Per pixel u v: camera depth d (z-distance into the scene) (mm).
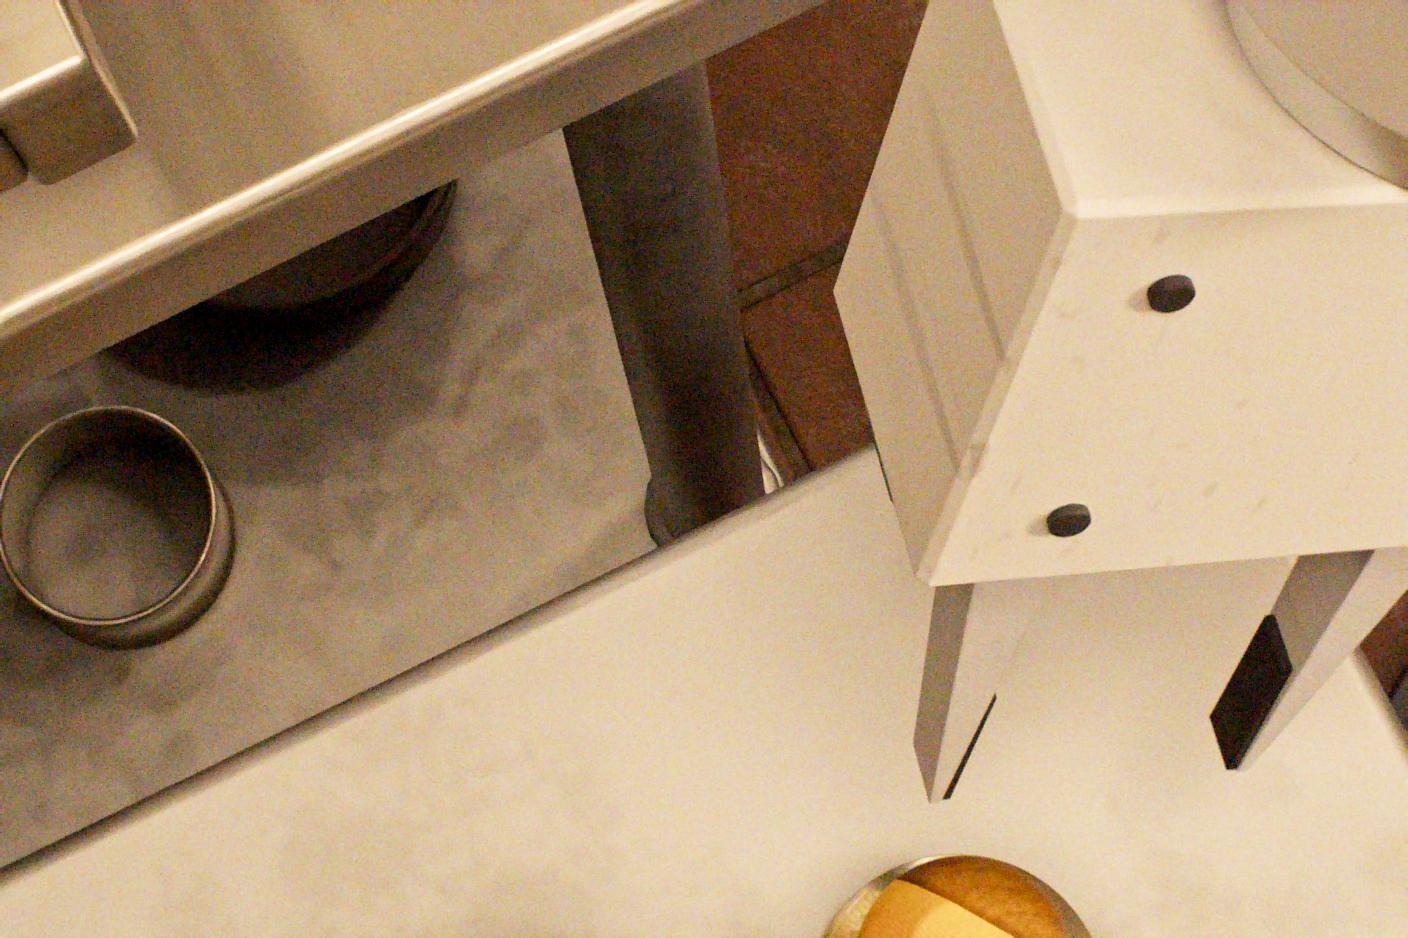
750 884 706
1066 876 703
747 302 1680
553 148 1437
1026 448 473
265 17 758
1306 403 478
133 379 1423
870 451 728
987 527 487
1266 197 439
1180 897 700
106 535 1407
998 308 458
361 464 1409
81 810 1380
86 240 748
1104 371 462
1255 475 491
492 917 707
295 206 755
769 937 703
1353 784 704
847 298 518
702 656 718
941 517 485
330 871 711
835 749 712
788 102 1703
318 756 717
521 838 711
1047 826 705
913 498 496
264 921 710
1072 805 706
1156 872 702
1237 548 506
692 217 1011
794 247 1685
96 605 1400
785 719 714
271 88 754
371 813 714
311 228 771
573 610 722
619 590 722
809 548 722
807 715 714
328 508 1405
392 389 1416
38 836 1378
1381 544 514
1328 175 442
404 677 722
